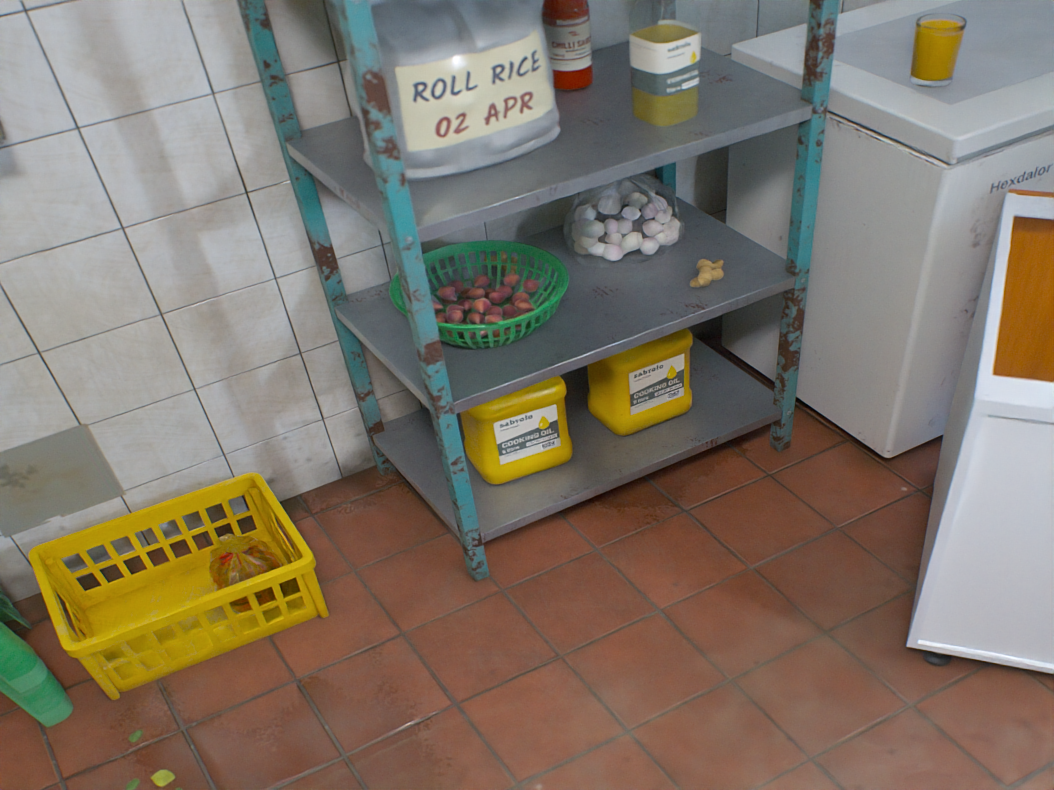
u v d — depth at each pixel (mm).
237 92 1779
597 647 2047
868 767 1823
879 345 2152
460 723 1941
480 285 2040
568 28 1815
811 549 2195
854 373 2261
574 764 1865
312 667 2056
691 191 2394
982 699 1907
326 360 2213
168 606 2189
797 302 2108
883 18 2137
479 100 1633
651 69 1706
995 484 1573
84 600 2195
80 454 2075
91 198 1775
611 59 1993
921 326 2050
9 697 1924
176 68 1709
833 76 1953
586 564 2205
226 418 2186
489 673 2019
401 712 1967
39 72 1619
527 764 1871
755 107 1806
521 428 2113
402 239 1581
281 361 2161
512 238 2241
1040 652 1820
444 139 1645
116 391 2026
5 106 1627
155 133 1757
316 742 1931
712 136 1741
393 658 2059
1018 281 1971
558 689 1982
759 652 2014
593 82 1923
